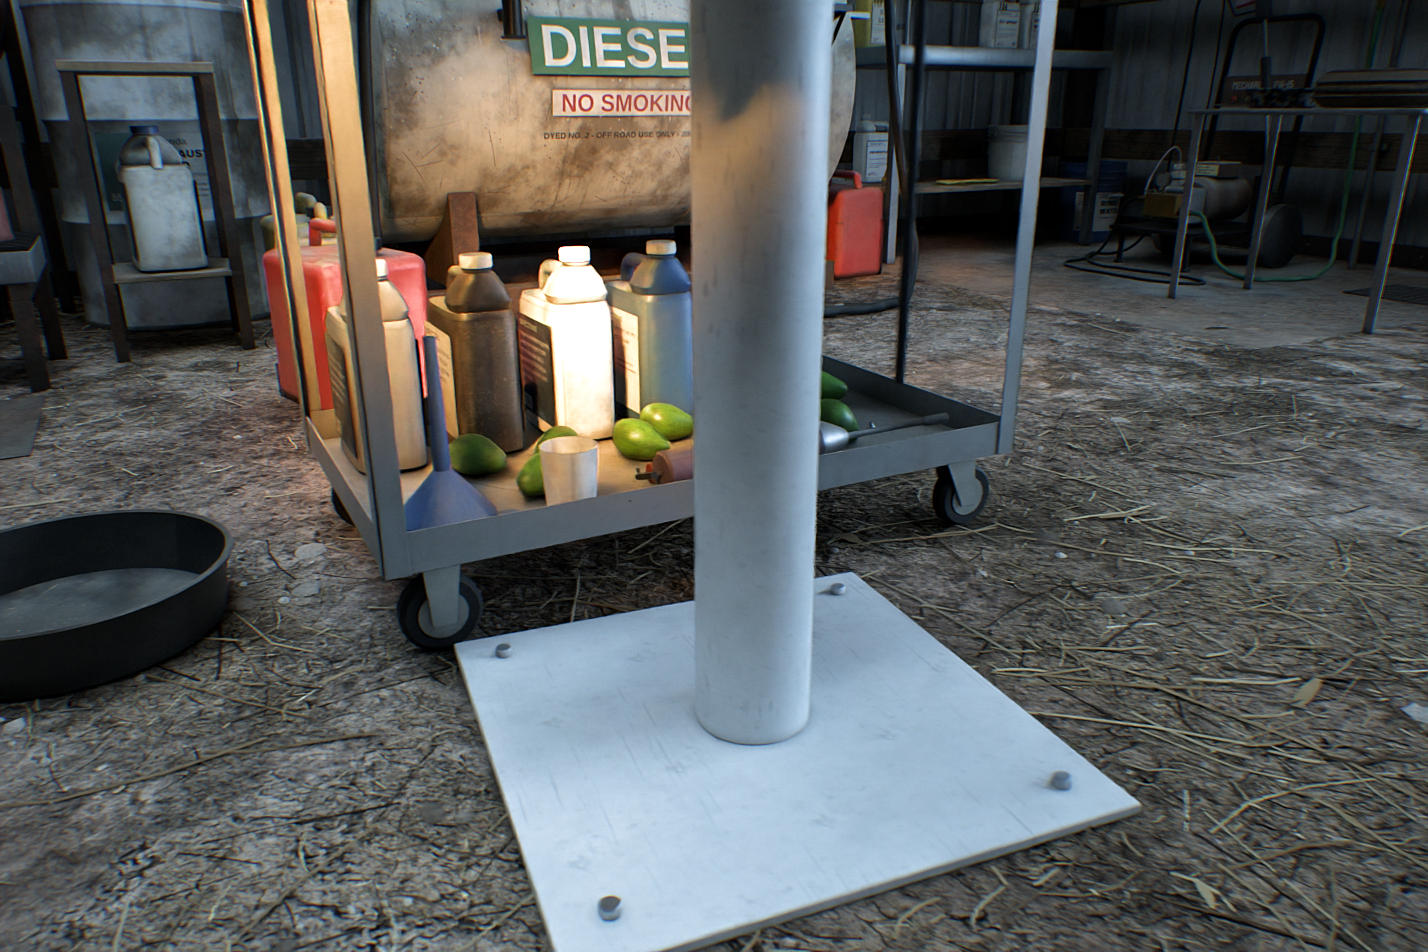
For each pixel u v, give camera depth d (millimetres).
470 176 2940
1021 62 4320
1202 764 1009
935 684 1131
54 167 3285
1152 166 5119
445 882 861
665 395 1606
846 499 1704
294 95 3730
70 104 2434
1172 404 2245
